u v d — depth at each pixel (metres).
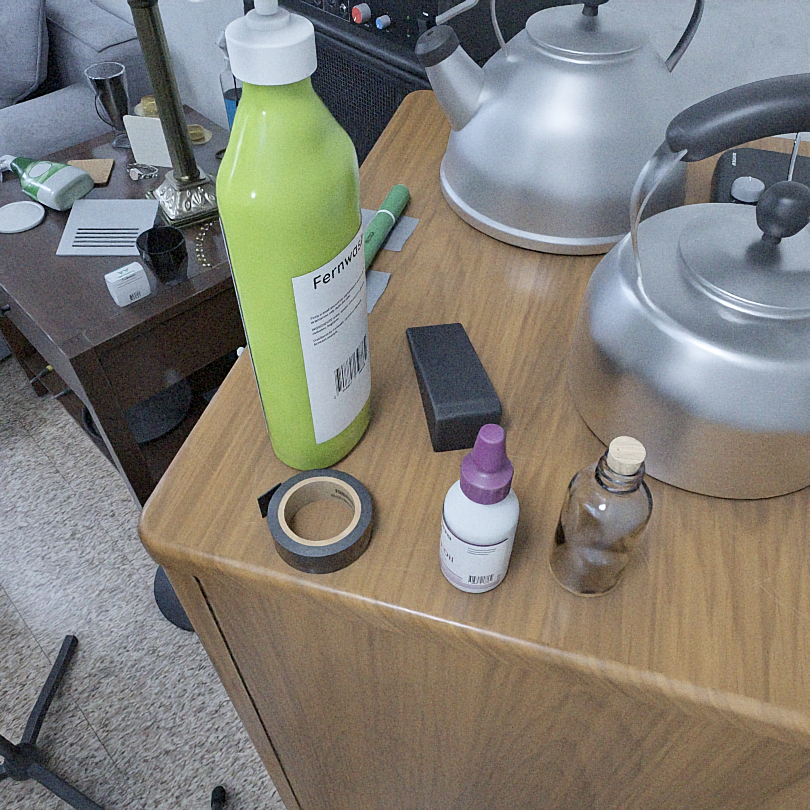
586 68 0.506
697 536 0.393
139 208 1.427
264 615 0.423
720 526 0.397
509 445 0.435
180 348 1.343
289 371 0.354
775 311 0.360
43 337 1.275
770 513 0.403
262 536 0.392
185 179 1.408
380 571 0.378
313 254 0.310
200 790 1.275
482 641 0.358
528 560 0.383
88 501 1.683
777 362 0.348
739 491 0.399
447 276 0.544
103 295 1.286
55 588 1.535
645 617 0.361
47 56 1.732
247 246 0.301
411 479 0.418
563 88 0.508
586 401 0.433
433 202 0.611
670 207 0.568
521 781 0.515
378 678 0.445
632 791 0.465
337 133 0.302
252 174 0.283
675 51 0.543
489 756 0.495
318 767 0.654
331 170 0.297
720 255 0.374
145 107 1.509
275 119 0.277
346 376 0.380
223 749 1.321
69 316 1.248
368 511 0.380
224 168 0.290
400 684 0.442
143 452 1.604
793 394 0.351
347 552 0.370
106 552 1.593
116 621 1.486
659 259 0.396
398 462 0.426
